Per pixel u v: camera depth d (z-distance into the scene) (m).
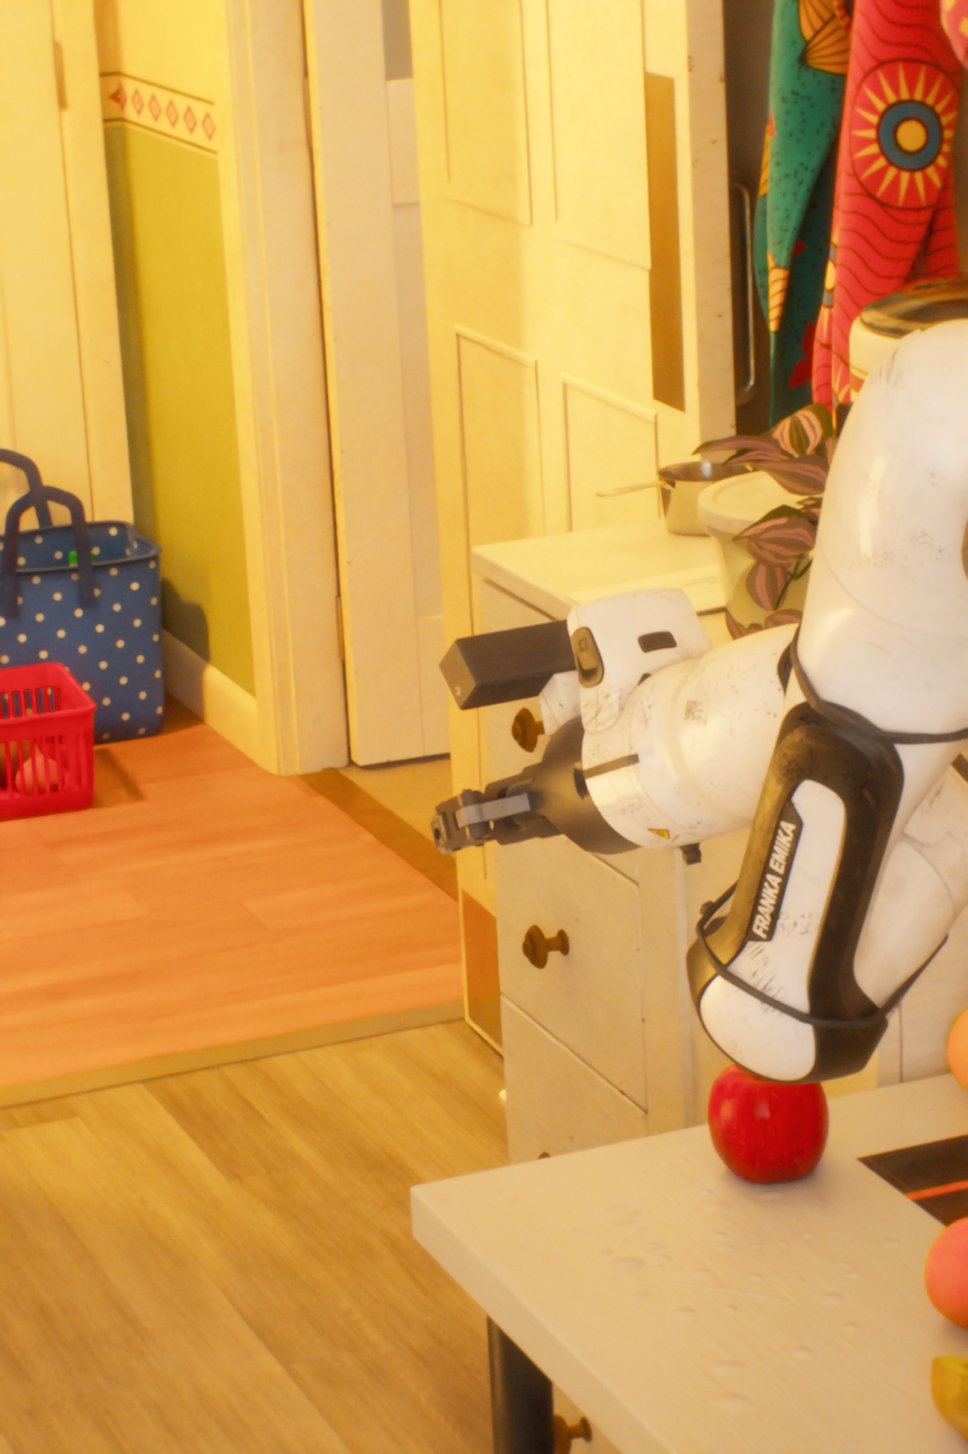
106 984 4.840
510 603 3.020
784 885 1.674
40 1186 4.223
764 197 3.569
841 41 3.427
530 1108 3.159
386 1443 3.589
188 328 5.772
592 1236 2.253
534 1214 2.288
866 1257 2.205
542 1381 2.332
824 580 1.597
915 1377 2.055
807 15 3.420
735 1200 2.293
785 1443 1.989
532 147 3.965
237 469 5.647
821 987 1.708
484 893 4.483
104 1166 4.269
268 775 5.677
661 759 1.799
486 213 4.128
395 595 5.607
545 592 2.934
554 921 3.038
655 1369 2.080
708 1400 2.040
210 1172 4.237
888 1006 1.741
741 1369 2.073
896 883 1.755
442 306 4.312
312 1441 3.601
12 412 5.984
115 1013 4.737
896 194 3.274
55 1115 4.422
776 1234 2.242
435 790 5.564
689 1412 2.028
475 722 4.420
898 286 3.289
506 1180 2.339
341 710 5.677
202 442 5.796
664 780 1.802
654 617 1.864
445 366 4.333
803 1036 1.732
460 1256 2.265
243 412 5.531
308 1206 4.133
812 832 1.644
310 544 5.589
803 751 1.617
